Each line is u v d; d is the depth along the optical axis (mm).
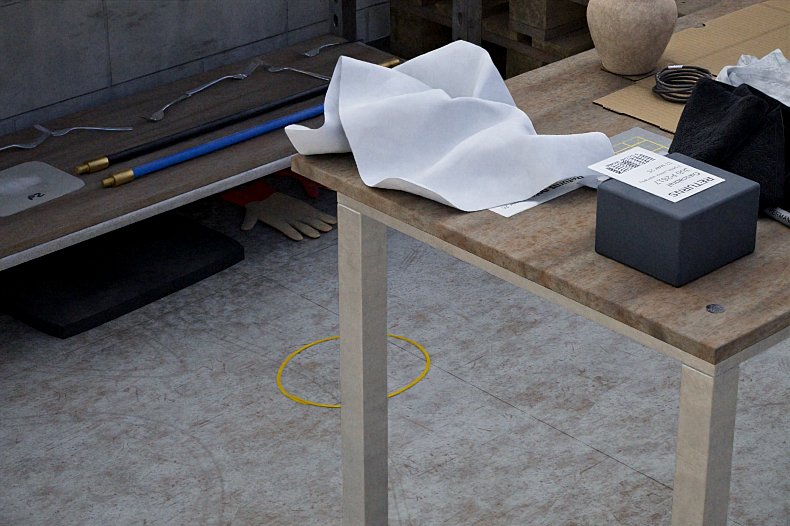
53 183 3576
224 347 3501
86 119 3844
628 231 1970
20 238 3382
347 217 2259
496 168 2134
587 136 2147
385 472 2418
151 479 3126
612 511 3042
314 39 4228
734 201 1961
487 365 3441
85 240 3792
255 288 3699
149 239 3809
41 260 3723
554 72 2458
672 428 3255
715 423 1938
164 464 3164
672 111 2337
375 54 4148
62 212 3473
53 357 3471
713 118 2135
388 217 2203
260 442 3221
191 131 3745
